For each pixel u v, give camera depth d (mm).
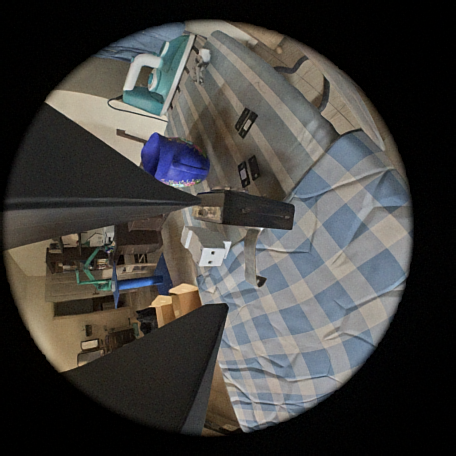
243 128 304
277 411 232
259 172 278
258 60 275
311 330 207
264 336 266
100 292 4033
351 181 173
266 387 255
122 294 6651
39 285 4208
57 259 3264
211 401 1875
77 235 2962
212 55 386
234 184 327
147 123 956
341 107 880
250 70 290
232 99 331
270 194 263
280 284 247
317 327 201
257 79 278
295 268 229
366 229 163
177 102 542
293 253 232
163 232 3069
